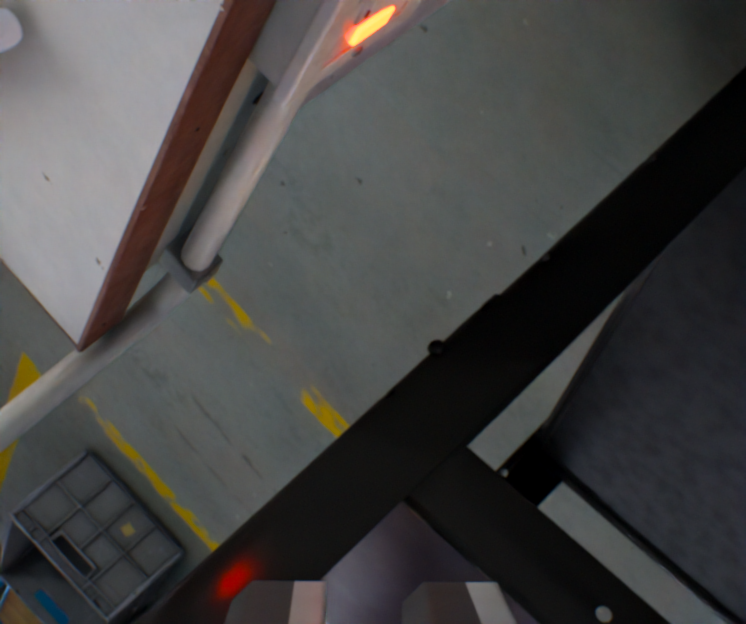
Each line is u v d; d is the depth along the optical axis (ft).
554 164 5.330
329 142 6.227
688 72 4.615
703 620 6.429
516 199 5.600
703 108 3.405
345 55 2.000
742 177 3.849
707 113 3.395
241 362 8.049
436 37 5.355
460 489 2.743
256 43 1.946
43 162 2.298
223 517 9.608
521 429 6.528
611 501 5.189
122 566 10.279
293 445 8.222
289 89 1.940
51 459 11.430
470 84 5.384
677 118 4.770
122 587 10.212
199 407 8.805
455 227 5.975
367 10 1.869
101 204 2.241
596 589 2.682
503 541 2.701
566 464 5.247
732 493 4.679
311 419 7.877
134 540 10.390
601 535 6.593
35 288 2.635
